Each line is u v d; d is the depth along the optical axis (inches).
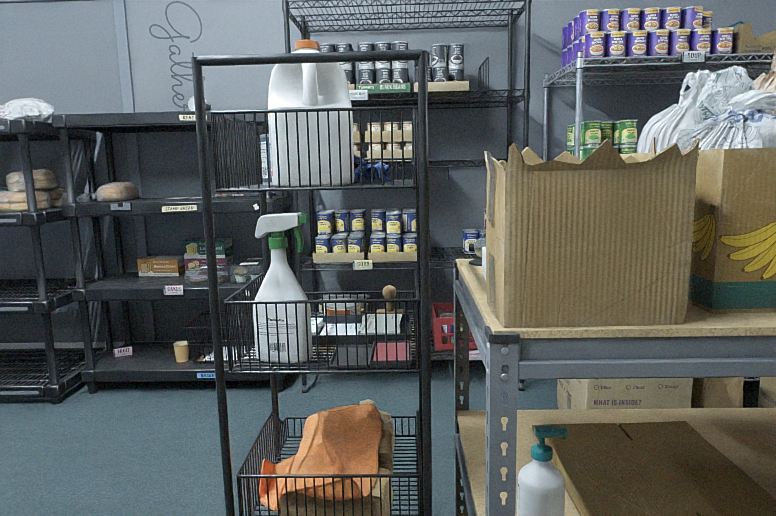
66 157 103.71
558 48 115.36
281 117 36.71
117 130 118.89
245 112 34.89
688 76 38.07
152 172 121.94
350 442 46.44
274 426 52.40
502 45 115.58
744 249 31.45
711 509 38.20
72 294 107.25
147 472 81.66
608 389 84.50
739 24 93.16
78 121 101.90
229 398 107.44
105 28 117.11
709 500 39.20
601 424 50.69
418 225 48.96
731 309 32.03
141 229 123.17
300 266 105.25
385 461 44.57
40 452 88.23
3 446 90.45
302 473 41.63
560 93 116.79
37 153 121.76
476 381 113.11
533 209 29.04
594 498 39.72
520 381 107.75
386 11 115.17
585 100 116.87
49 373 105.63
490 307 34.03
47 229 124.43
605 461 44.57
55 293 110.35
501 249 29.82
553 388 108.74
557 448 46.68
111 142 118.94
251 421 97.43
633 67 102.91
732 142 31.97
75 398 109.08
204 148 34.70
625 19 95.80
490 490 31.17
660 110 116.75
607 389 84.50
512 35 113.60
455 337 52.70
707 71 38.39
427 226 35.08
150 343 126.37
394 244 105.42
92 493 76.62
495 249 31.17
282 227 38.12
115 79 118.74
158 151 121.16
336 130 37.41
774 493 40.36
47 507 73.64
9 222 100.47
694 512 37.93
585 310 29.94
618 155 28.26
